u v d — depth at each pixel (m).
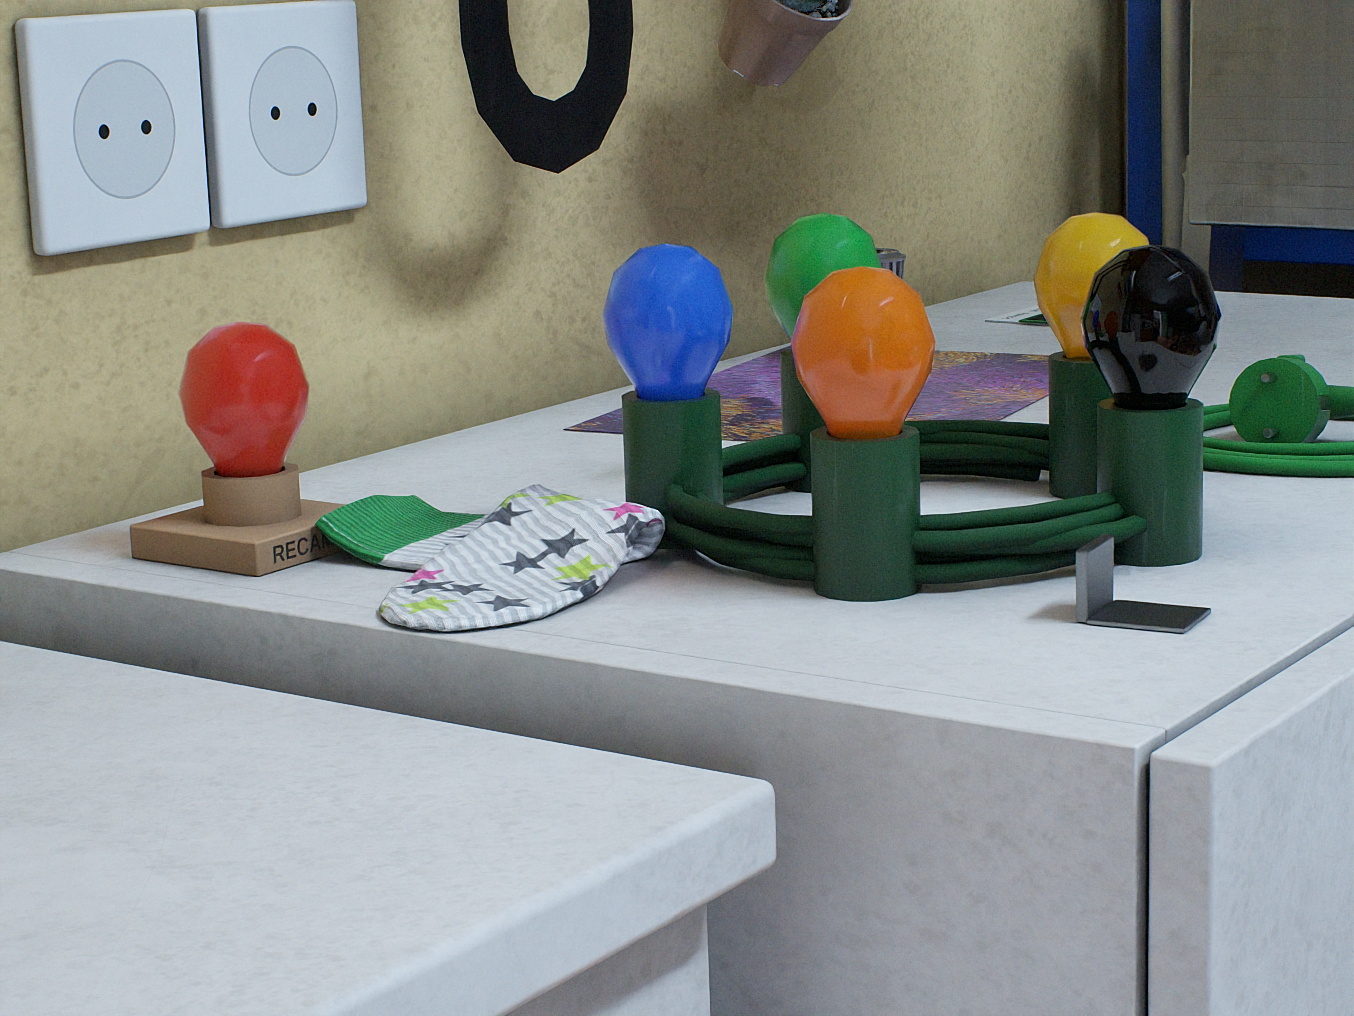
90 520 0.983
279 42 1.028
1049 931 0.689
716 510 0.849
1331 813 0.727
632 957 0.683
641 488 0.892
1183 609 0.786
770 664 0.749
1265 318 1.360
